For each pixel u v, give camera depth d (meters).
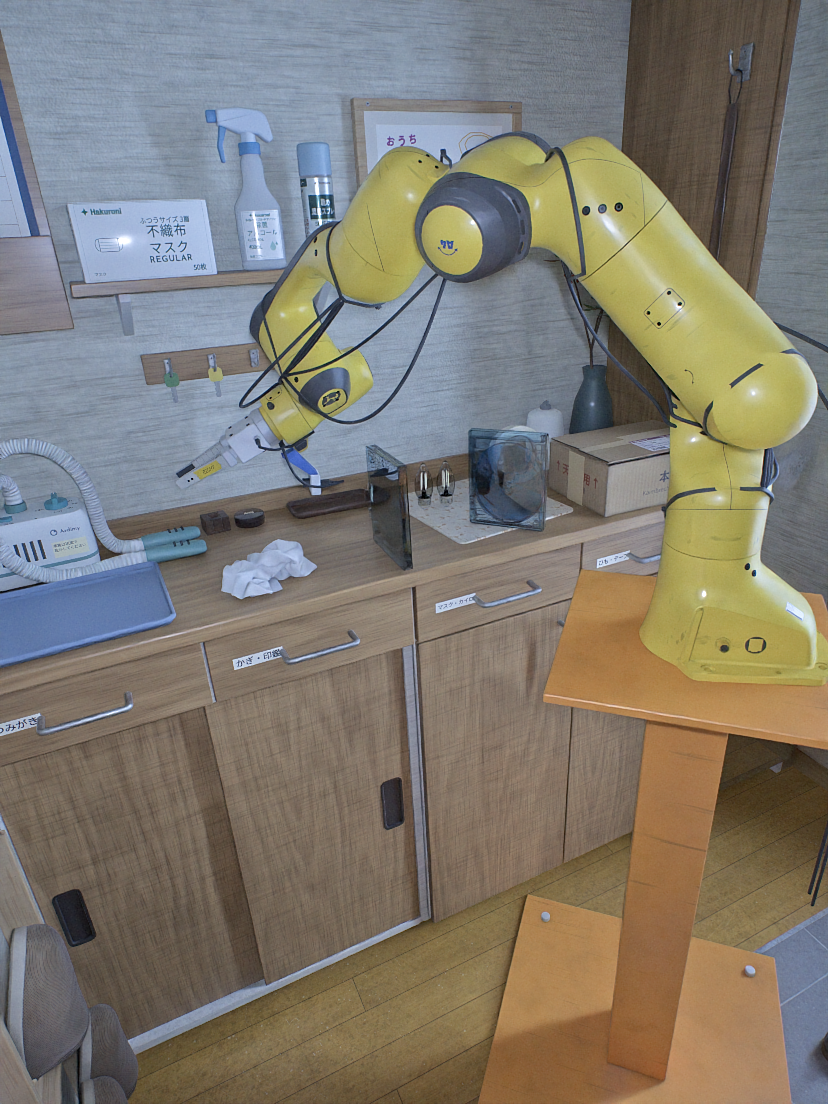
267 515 1.328
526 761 1.388
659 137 1.296
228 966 1.293
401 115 1.188
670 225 0.667
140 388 1.180
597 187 0.653
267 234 1.097
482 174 0.677
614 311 0.718
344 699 1.158
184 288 1.049
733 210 1.189
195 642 0.962
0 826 0.979
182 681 0.995
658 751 0.931
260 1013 1.364
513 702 1.308
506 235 0.676
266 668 1.047
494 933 1.496
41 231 1.034
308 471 1.172
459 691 1.237
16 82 0.966
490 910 1.546
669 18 1.220
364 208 0.774
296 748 1.153
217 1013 1.301
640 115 1.325
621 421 1.565
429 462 1.462
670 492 0.815
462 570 1.116
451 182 0.669
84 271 0.992
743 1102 1.180
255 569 1.053
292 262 0.938
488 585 1.175
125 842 1.096
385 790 1.282
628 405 1.533
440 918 1.456
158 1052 1.308
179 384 1.204
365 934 1.402
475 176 0.669
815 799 1.793
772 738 0.735
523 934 1.477
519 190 0.673
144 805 1.086
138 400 1.185
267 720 1.107
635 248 0.666
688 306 0.676
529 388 1.515
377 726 1.211
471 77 1.224
